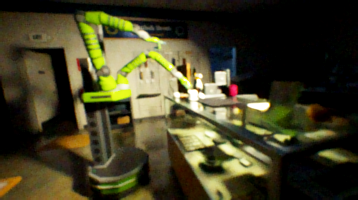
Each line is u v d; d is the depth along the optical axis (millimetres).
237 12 4204
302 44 4885
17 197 1441
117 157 1607
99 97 1185
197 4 3600
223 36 4303
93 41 1046
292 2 3810
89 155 2207
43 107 3621
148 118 4012
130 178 1339
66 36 3250
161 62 1484
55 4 3120
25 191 1519
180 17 3884
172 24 3835
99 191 1306
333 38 4112
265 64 4847
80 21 969
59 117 4276
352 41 3761
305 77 4515
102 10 3372
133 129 3291
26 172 1864
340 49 3995
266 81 4971
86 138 2904
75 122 4262
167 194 1357
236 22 4358
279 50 4945
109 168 1408
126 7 3500
